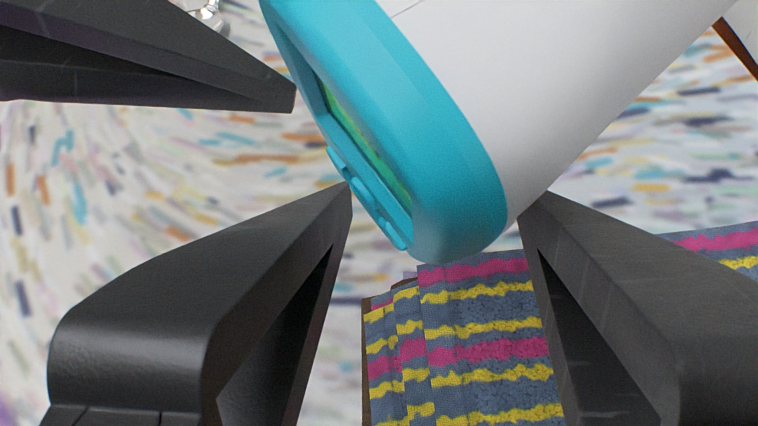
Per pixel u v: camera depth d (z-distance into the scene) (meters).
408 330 0.221
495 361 0.206
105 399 0.076
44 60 0.131
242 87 0.128
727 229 0.221
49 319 0.271
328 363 0.252
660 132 0.287
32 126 0.321
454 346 0.211
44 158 0.311
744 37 0.303
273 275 0.096
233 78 0.125
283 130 0.306
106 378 0.076
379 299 0.240
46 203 0.299
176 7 0.119
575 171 0.281
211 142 0.306
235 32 0.338
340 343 0.255
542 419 0.197
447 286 0.221
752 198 0.268
